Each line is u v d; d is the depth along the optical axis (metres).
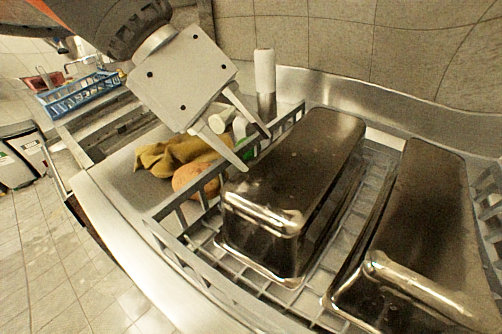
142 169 0.585
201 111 0.271
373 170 0.515
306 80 0.702
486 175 0.378
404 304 0.188
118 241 0.390
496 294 0.259
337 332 0.246
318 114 0.457
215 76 0.268
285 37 0.669
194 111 0.254
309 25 0.595
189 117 0.251
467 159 0.382
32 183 2.046
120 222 0.427
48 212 1.671
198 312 0.288
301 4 0.565
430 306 0.168
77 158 0.637
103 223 0.425
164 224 0.438
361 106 0.630
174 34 0.229
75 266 1.255
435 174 0.292
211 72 0.265
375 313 0.225
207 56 0.261
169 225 0.436
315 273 0.338
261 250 0.313
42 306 1.060
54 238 1.441
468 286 0.168
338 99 0.668
